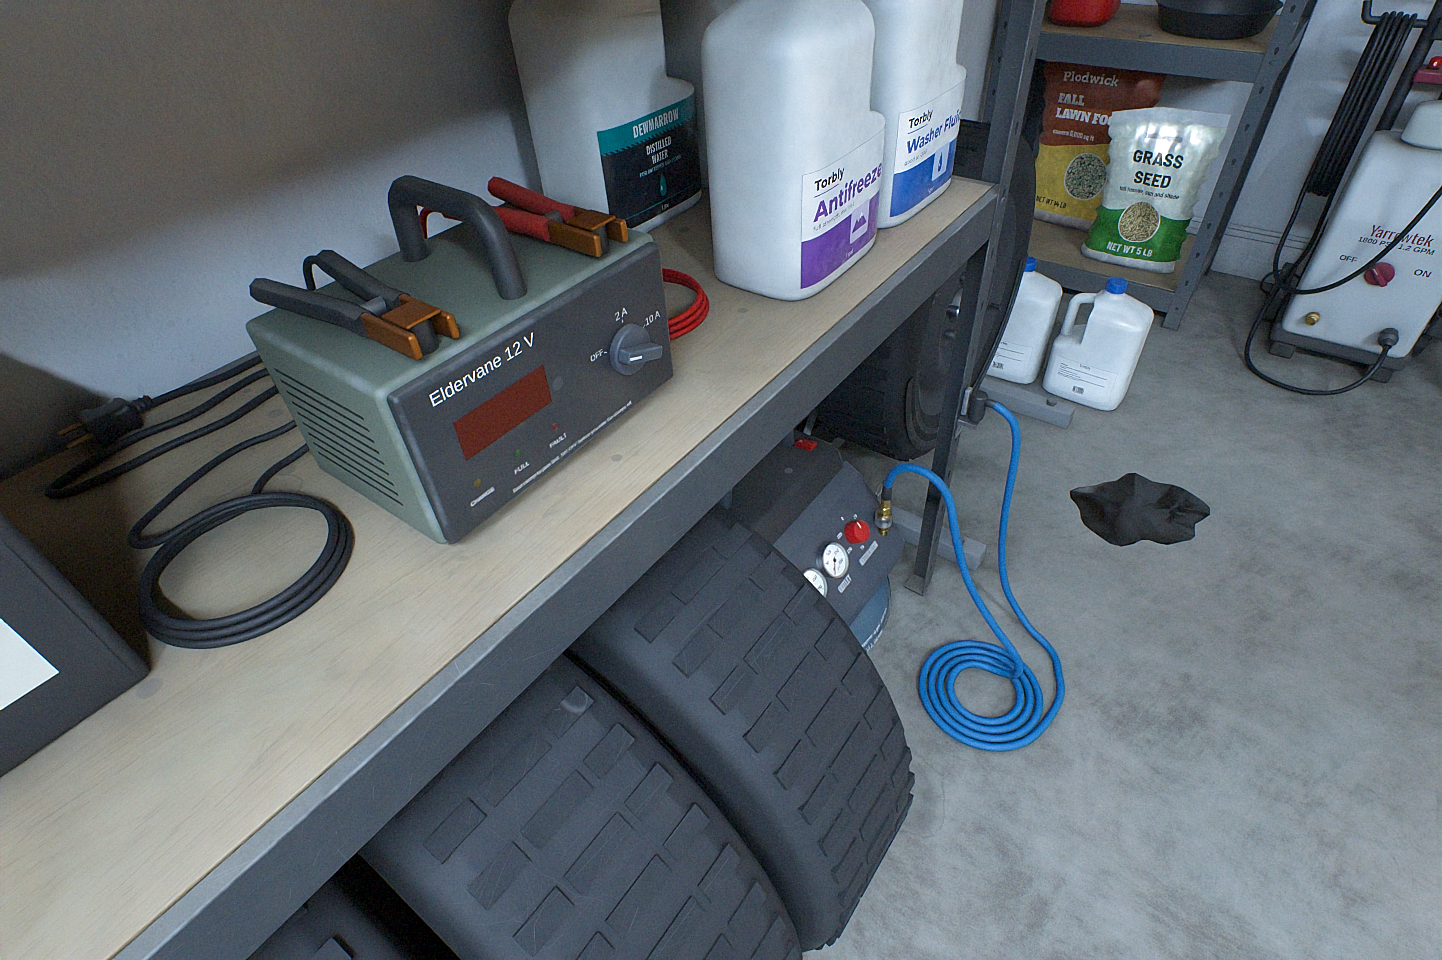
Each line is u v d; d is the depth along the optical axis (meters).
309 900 0.482
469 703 0.460
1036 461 1.683
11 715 0.399
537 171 0.943
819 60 0.611
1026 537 1.517
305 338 0.472
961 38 1.794
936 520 1.291
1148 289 2.032
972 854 1.075
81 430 0.654
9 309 0.587
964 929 1.006
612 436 0.604
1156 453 1.686
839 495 1.150
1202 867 1.050
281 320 0.490
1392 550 1.452
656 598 0.652
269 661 0.457
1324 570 1.423
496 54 0.840
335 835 0.409
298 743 0.416
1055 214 2.304
